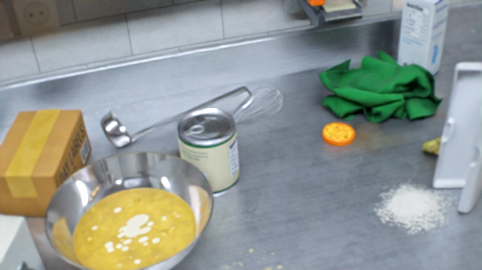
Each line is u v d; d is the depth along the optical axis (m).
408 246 0.890
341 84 1.198
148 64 1.207
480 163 0.865
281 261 0.884
